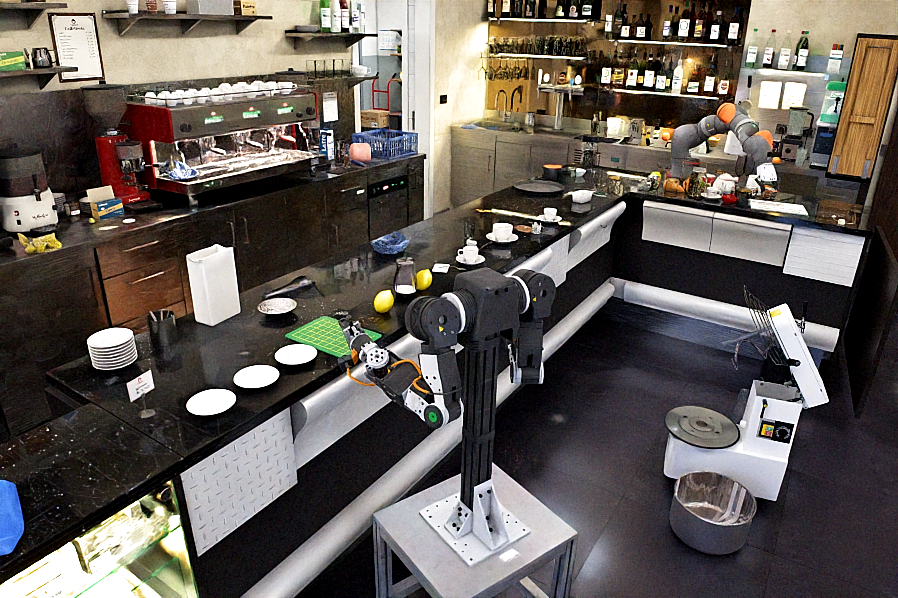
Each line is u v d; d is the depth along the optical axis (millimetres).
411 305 1420
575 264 3301
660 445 2915
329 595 2094
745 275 3506
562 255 3065
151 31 3331
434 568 1629
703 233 3537
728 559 2270
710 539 2246
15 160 2670
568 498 2570
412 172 4596
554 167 3953
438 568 1629
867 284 3395
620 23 5427
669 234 3659
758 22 4929
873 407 3238
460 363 2458
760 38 4959
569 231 2964
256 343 1803
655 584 2162
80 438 1362
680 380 3472
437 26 5509
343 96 4708
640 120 5659
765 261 3411
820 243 3215
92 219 2874
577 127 6042
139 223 2898
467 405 1628
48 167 3038
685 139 4230
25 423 2603
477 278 1469
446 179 6228
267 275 3617
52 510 1152
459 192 6294
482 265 2443
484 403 1587
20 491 1196
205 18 3327
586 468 2752
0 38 2608
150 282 2976
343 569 2200
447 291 2194
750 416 2444
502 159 5907
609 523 2440
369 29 9686
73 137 3108
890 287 2831
